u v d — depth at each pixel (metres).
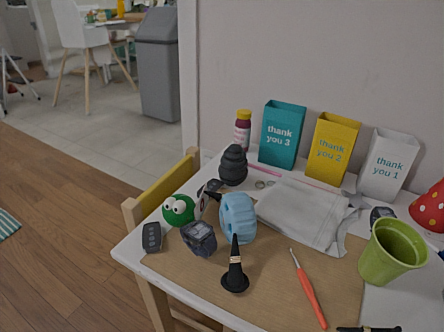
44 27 2.894
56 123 1.986
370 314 0.329
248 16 0.595
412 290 0.356
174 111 1.942
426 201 0.470
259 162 0.655
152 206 0.548
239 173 0.538
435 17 0.414
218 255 0.413
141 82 1.939
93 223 1.113
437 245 0.431
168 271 0.384
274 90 0.664
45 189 1.288
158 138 1.792
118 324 0.753
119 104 2.335
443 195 0.440
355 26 0.493
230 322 0.326
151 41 1.682
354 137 0.501
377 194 0.536
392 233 0.378
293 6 0.534
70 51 3.335
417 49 0.454
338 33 0.518
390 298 0.347
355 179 0.607
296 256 0.414
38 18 2.784
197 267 0.392
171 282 0.373
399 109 0.529
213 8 0.626
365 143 0.609
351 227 0.474
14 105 2.365
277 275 0.383
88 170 1.449
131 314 0.786
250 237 0.393
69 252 0.971
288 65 0.612
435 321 0.315
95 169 1.460
